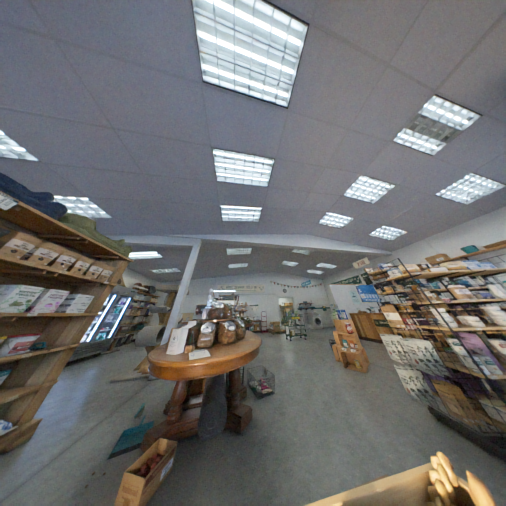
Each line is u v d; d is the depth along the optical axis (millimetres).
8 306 1006
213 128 1744
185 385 1234
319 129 1951
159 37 1138
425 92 1765
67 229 1282
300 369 2257
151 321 6205
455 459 847
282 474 804
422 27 1309
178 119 1613
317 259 6806
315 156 2308
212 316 1343
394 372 2024
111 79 1286
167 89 1395
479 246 3452
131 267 5041
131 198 2458
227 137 1857
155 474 758
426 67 1559
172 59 1242
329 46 1320
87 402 1579
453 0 1206
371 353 2930
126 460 917
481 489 131
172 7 1040
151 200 2565
